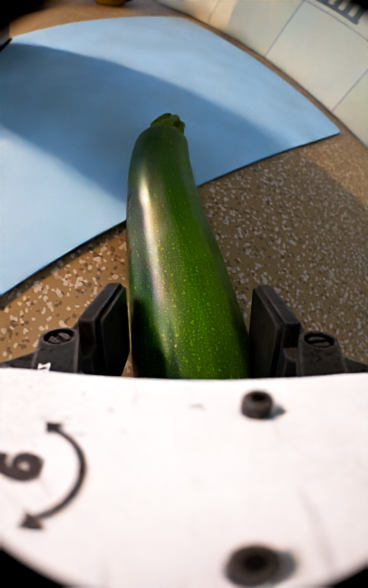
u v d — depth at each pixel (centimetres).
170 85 23.9
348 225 25.0
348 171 29.6
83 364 7.8
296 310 18.9
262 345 10.2
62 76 20.0
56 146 16.9
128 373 13.9
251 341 12.1
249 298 17.9
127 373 13.9
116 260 15.9
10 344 12.2
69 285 14.4
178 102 23.0
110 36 25.8
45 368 6.1
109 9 31.7
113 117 19.6
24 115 17.0
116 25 28.0
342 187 27.4
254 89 29.4
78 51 22.5
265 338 9.8
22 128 16.5
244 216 20.3
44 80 19.1
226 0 32.7
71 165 16.8
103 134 18.6
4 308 12.7
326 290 20.6
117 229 16.6
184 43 30.1
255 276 18.7
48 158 16.4
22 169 15.4
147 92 22.3
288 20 29.7
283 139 26.3
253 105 27.3
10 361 7.1
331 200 25.4
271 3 28.8
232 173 21.7
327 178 26.8
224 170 21.1
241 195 21.0
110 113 19.7
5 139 15.7
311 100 35.5
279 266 19.7
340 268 22.2
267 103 28.7
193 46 30.4
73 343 7.4
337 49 28.5
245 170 22.4
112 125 19.3
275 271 19.4
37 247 14.2
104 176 17.3
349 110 34.3
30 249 14.0
